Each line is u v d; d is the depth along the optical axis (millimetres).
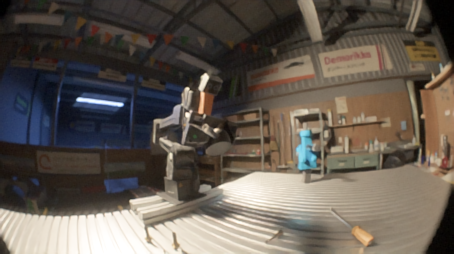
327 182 601
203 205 508
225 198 585
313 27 1742
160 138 734
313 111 2275
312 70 2544
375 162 1325
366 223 187
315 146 554
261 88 3338
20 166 947
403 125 1154
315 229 262
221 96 4157
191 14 2002
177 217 417
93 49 2579
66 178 1934
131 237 257
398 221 104
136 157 3389
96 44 2390
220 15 2680
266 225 339
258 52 3201
